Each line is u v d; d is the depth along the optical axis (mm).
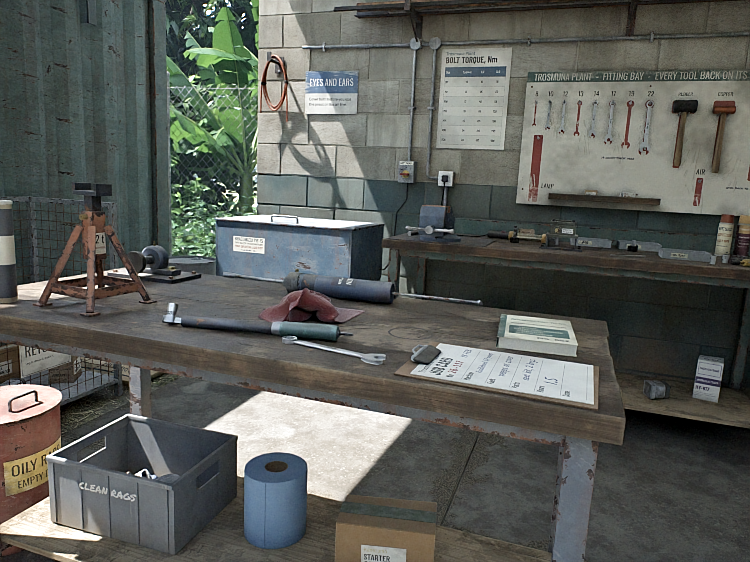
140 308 1366
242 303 1470
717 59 2888
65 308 1329
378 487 2246
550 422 883
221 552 1479
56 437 1845
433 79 3346
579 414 867
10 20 2937
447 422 990
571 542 941
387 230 3607
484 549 1544
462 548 1544
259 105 3773
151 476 1742
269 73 3714
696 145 2941
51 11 3159
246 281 1777
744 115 2852
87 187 1363
